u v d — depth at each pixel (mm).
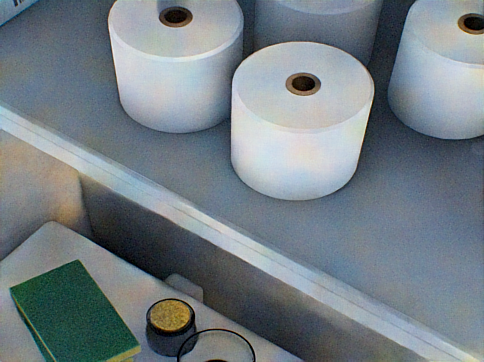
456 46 559
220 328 1267
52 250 1331
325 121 526
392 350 1284
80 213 1501
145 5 574
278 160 550
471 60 552
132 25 565
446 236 576
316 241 573
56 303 1221
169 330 1174
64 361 1177
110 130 618
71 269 1250
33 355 1242
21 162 1271
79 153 602
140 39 558
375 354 1326
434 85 574
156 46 555
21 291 1230
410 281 558
